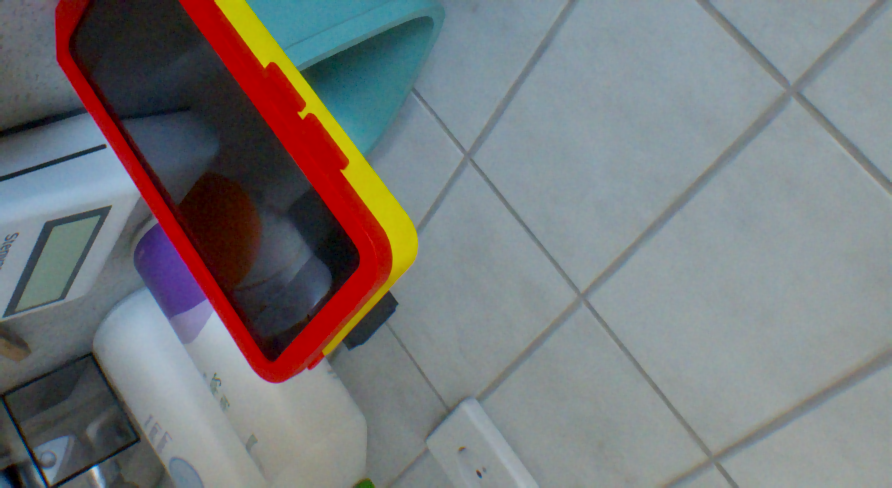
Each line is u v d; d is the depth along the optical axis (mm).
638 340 560
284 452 609
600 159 539
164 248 667
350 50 592
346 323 362
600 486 626
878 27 400
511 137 589
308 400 621
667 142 500
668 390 554
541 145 572
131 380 755
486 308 661
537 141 573
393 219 357
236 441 721
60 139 498
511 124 586
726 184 480
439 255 684
